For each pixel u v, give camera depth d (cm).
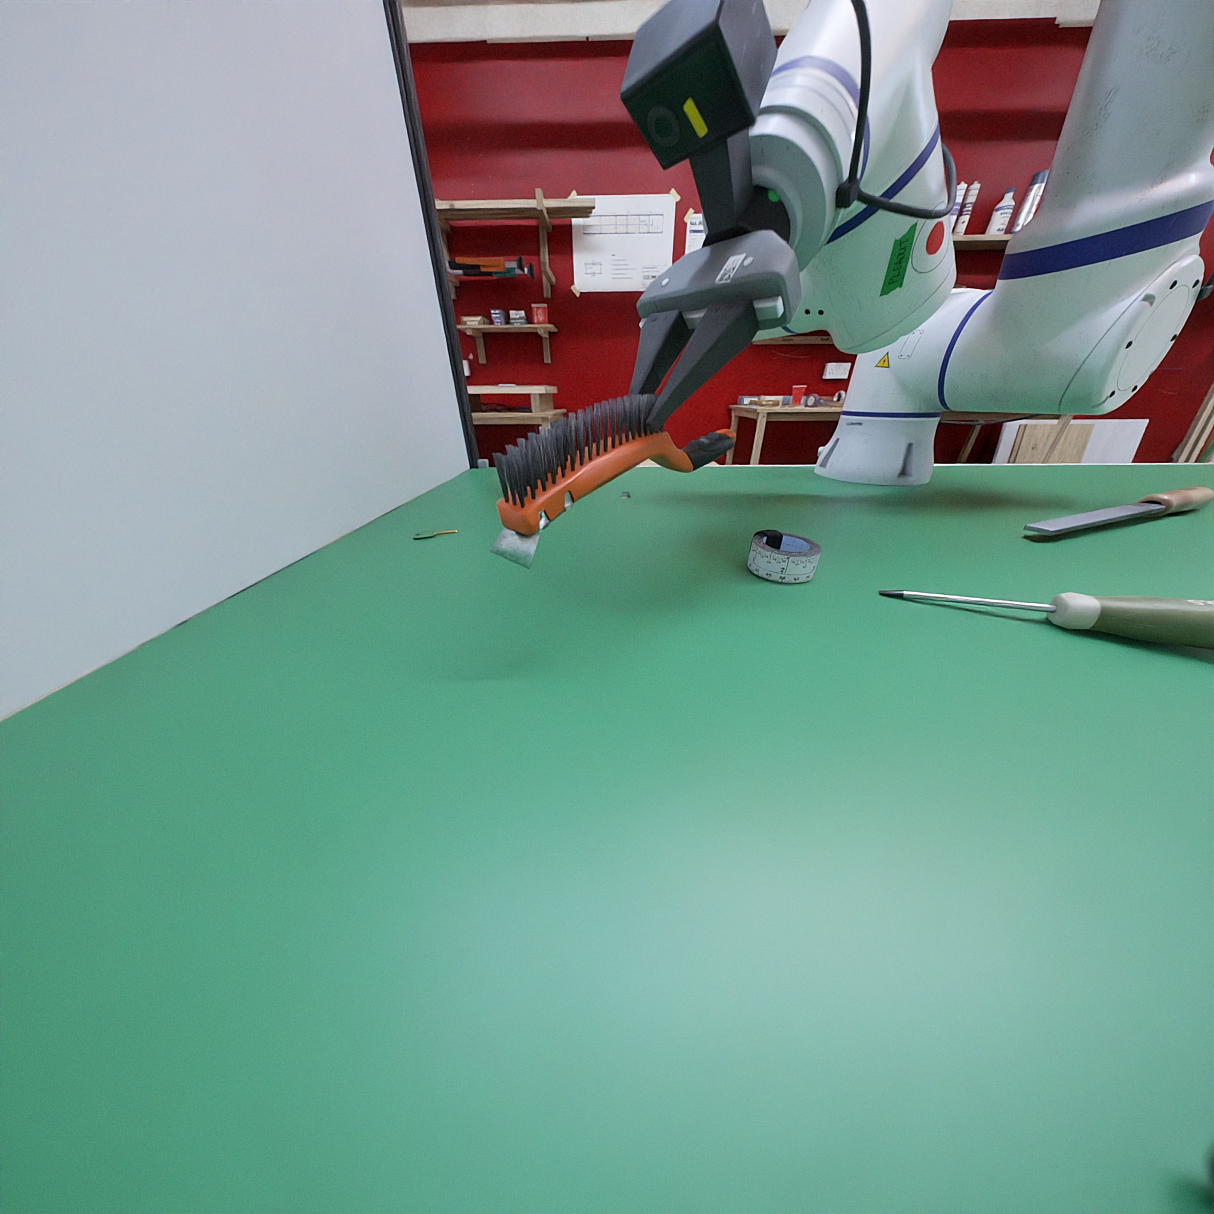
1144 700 20.1
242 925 11.8
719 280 23.7
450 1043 9.6
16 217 19.8
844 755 17.2
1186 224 37.2
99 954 11.2
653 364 26.6
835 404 212.6
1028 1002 10.2
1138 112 35.3
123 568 24.2
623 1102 8.8
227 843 13.9
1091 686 21.1
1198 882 12.7
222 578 30.3
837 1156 8.2
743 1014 10.0
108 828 14.4
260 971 10.8
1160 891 12.4
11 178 19.7
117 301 23.9
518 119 192.0
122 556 24.1
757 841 13.9
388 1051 9.5
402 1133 8.4
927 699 20.2
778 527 46.1
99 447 23.0
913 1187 7.8
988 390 52.2
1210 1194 7.8
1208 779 16.0
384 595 31.0
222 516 30.3
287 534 36.4
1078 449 244.1
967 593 30.8
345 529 44.4
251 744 17.9
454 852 13.6
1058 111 186.3
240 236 31.8
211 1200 7.7
